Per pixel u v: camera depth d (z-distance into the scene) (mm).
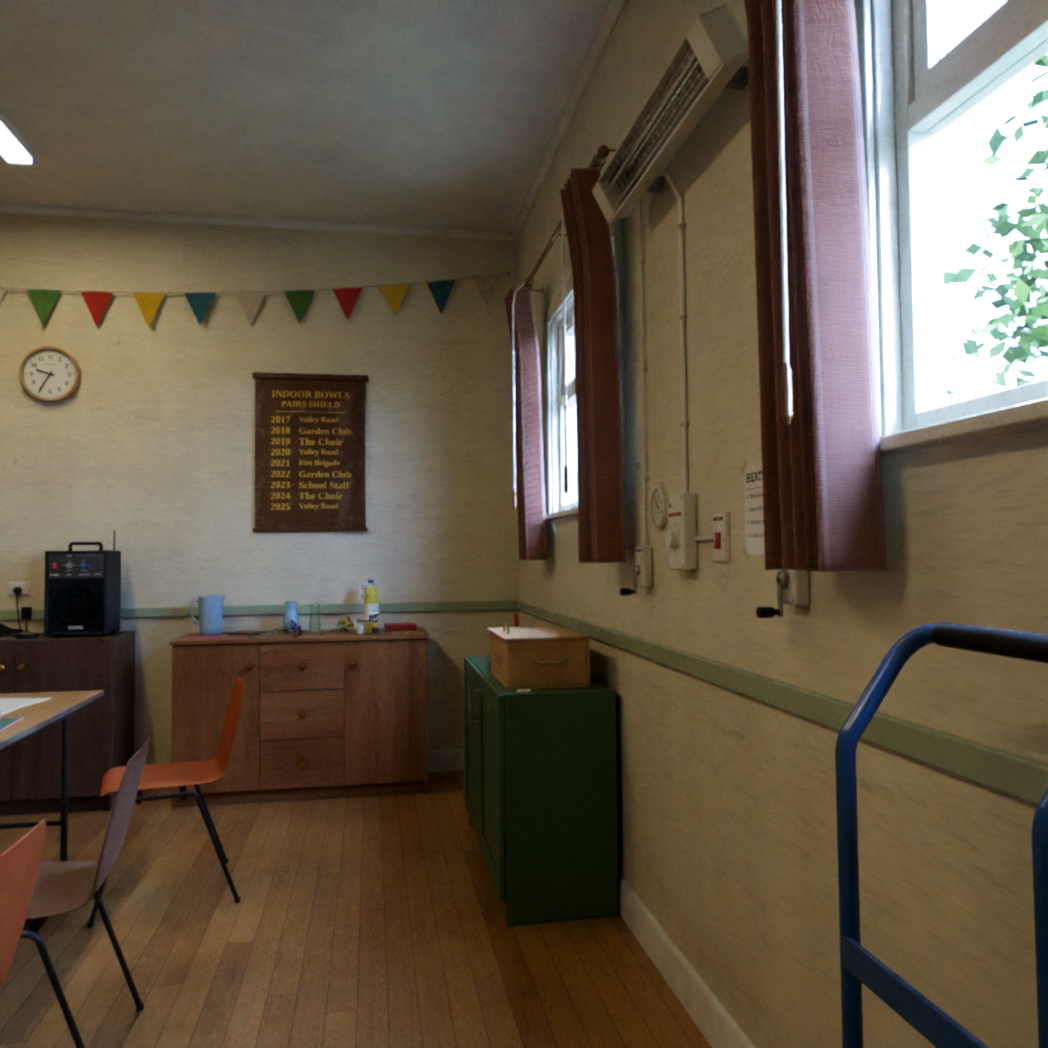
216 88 3623
